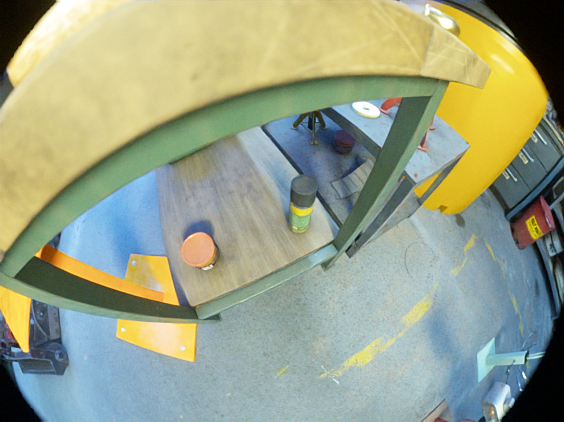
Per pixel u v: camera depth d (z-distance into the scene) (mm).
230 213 648
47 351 369
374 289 706
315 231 596
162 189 730
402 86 113
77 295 147
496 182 795
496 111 284
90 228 954
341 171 855
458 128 468
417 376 479
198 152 824
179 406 489
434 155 370
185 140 87
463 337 505
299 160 902
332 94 101
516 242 656
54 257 251
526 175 486
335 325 653
